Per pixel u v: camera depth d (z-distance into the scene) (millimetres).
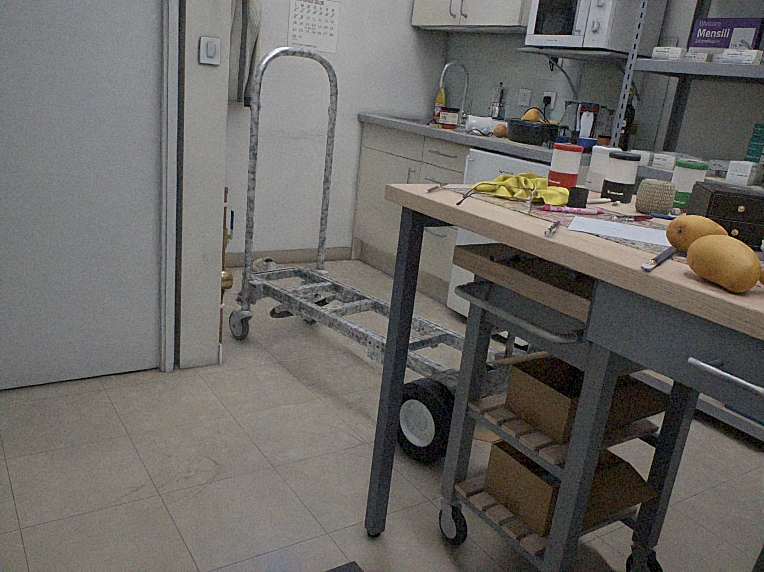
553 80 3473
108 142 2142
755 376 851
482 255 1437
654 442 1554
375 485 1662
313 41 3664
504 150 2984
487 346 1574
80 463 1875
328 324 2445
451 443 1657
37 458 1876
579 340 1238
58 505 1696
